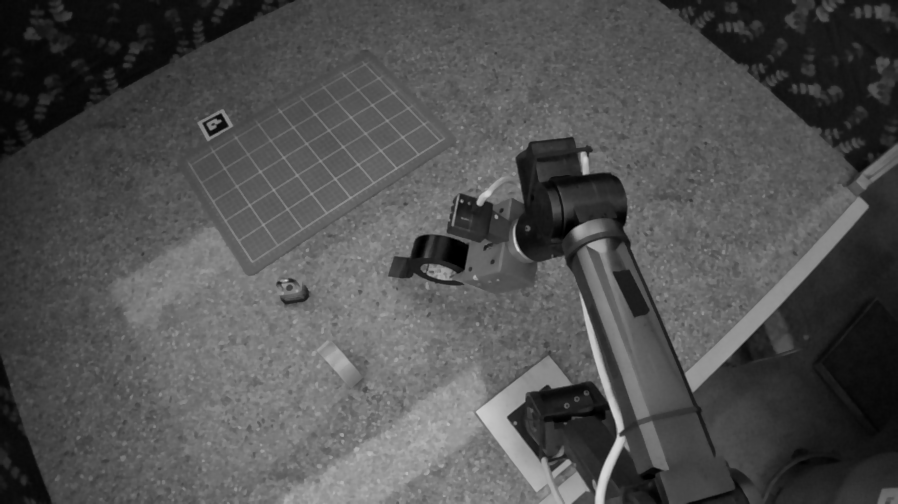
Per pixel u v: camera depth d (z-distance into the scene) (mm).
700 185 897
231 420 712
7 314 767
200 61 1006
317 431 710
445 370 751
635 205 876
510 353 763
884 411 1538
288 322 776
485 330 777
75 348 748
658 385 342
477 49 1025
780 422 1590
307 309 786
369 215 857
